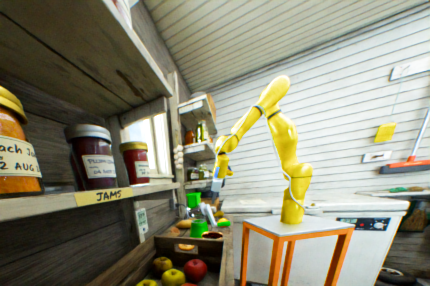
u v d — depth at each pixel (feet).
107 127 1.678
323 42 3.815
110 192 0.698
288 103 4.522
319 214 3.370
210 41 3.363
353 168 4.371
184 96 4.631
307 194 4.736
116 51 0.870
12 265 1.065
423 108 3.570
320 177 4.750
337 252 2.428
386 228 2.982
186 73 4.293
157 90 1.268
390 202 2.852
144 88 1.224
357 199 3.341
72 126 0.680
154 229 3.037
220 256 1.479
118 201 2.046
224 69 4.333
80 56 0.876
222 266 0.994
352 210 3.111
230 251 2.019
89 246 1.645
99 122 1.725
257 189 5.618
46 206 0.459
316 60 4.019
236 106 5.071
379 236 3.072
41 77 0.994
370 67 3.686
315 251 3.643
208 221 3.353
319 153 4.585
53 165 1.291
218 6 2.677
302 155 4.755
